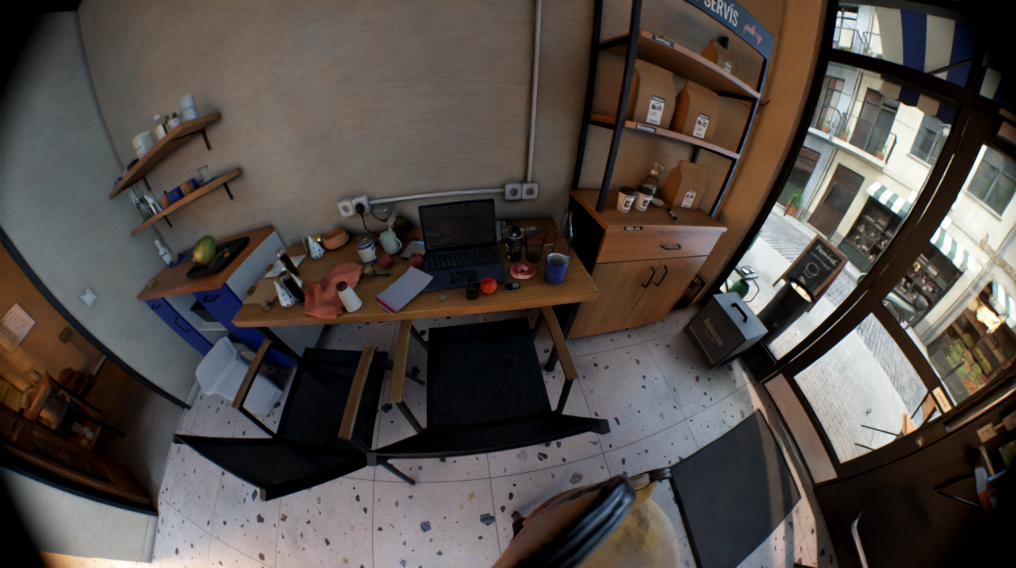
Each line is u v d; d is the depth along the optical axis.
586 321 1.265
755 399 0.982
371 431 0.655
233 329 0.792
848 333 0.463
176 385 0.637
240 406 0.453
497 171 0.995
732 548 0.384
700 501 0.637
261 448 0.405
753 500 0.528
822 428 0.495
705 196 1.216
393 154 0.857
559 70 0.710
